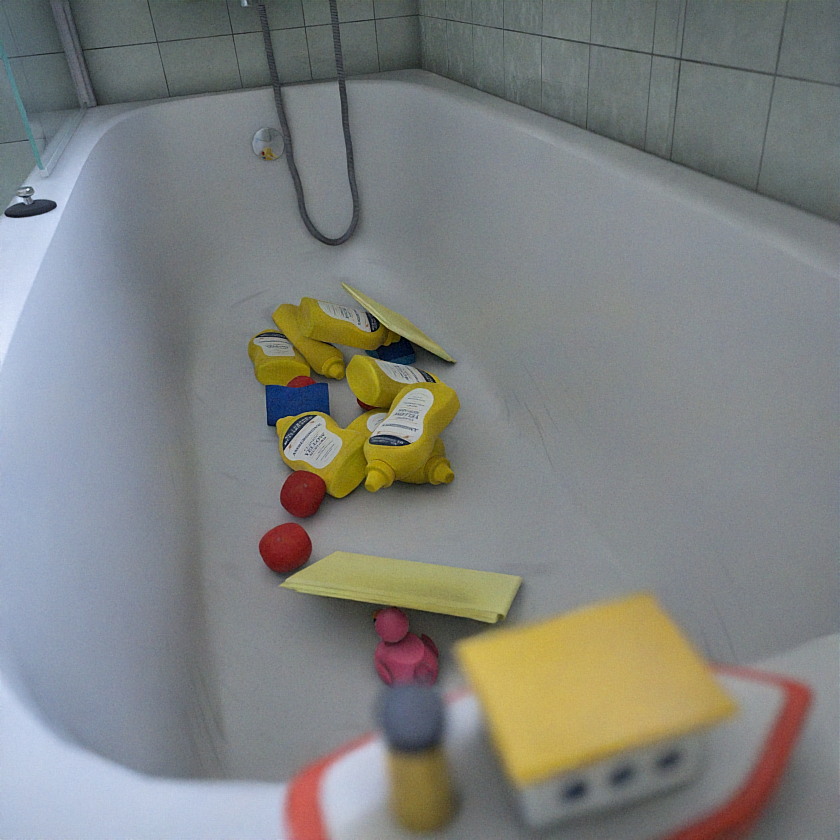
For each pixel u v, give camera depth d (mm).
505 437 1150
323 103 1570
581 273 949
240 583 926
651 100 862
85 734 409
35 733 265
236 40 1550
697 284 720
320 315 1294
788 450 621
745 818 191
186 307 1519
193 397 1313
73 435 655
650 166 826
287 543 908
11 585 391
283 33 1567
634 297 836
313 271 1660
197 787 243
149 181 1459
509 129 1096
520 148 1066
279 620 873
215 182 1572
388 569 886
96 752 416
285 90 1553
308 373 1343
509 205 1137
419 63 1669
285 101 1555
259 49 1569
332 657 822
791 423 614
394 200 1602
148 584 755
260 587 921
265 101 1545
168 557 863
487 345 1289
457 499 1042
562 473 1034
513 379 1194
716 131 765
